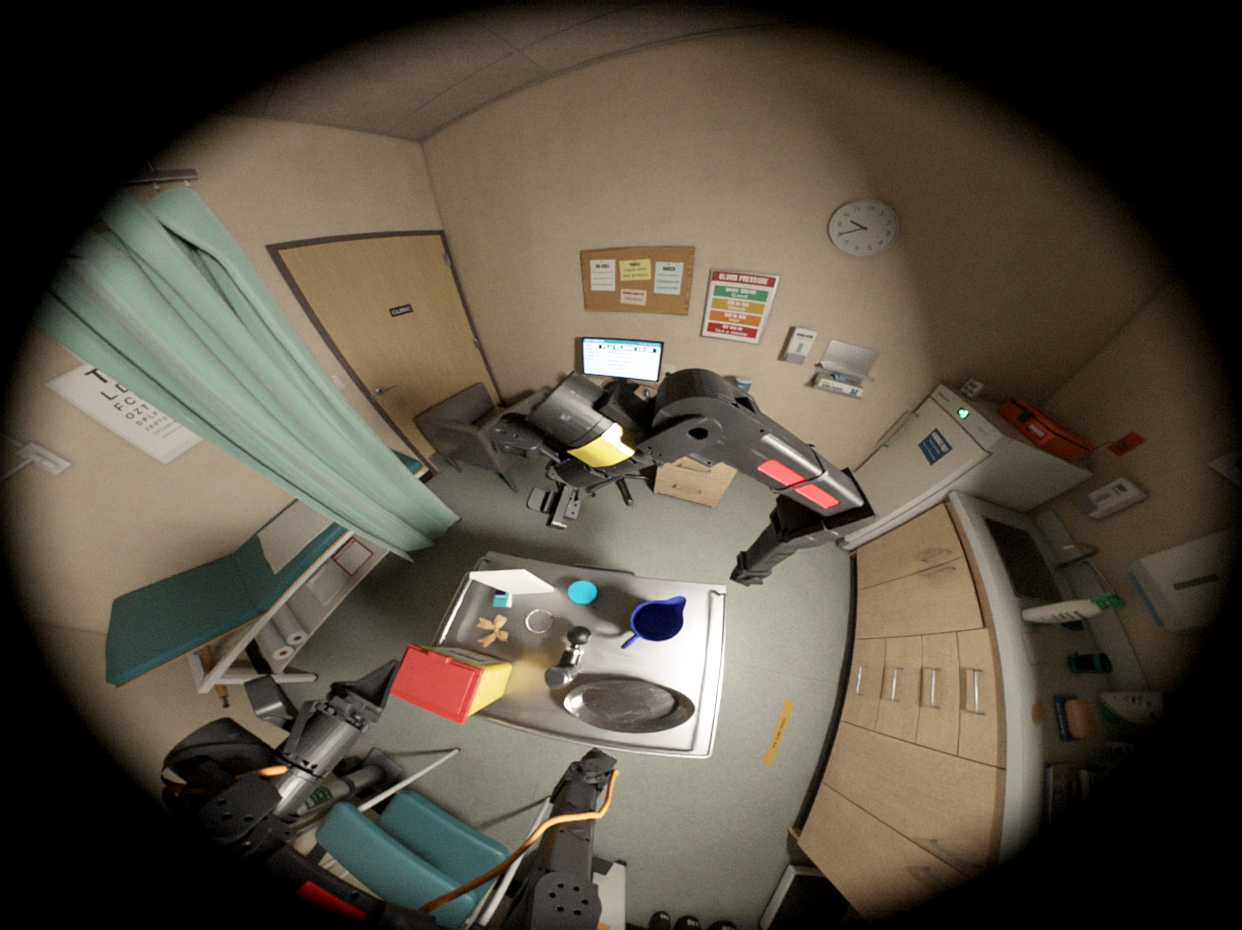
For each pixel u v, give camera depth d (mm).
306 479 650
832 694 823
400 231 844
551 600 548
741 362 1335
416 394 1603
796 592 1284
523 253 1124
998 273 387
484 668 330
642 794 549
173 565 463
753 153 427
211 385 275
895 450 1162
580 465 243
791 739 687
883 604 908
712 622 502
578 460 242
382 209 681
